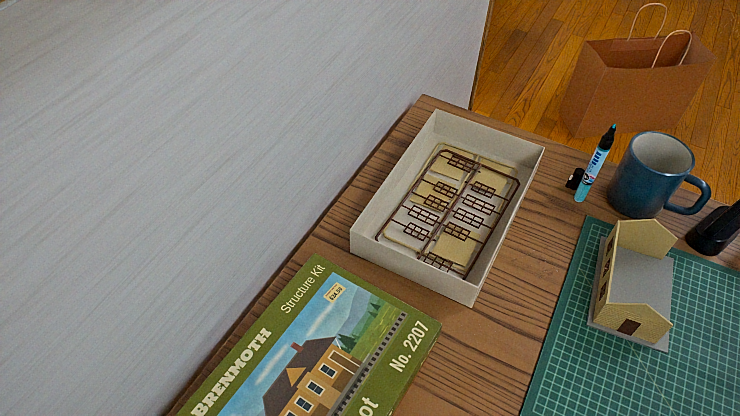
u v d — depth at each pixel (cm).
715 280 65.2
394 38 72.3
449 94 109.6
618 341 59.9
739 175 182.3
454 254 66.8
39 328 36.7
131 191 39.5
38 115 30.4
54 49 29.7
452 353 59.0
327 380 53.1
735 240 69.5
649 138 69.6
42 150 31.5
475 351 59.2
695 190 177.5
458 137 79.7
